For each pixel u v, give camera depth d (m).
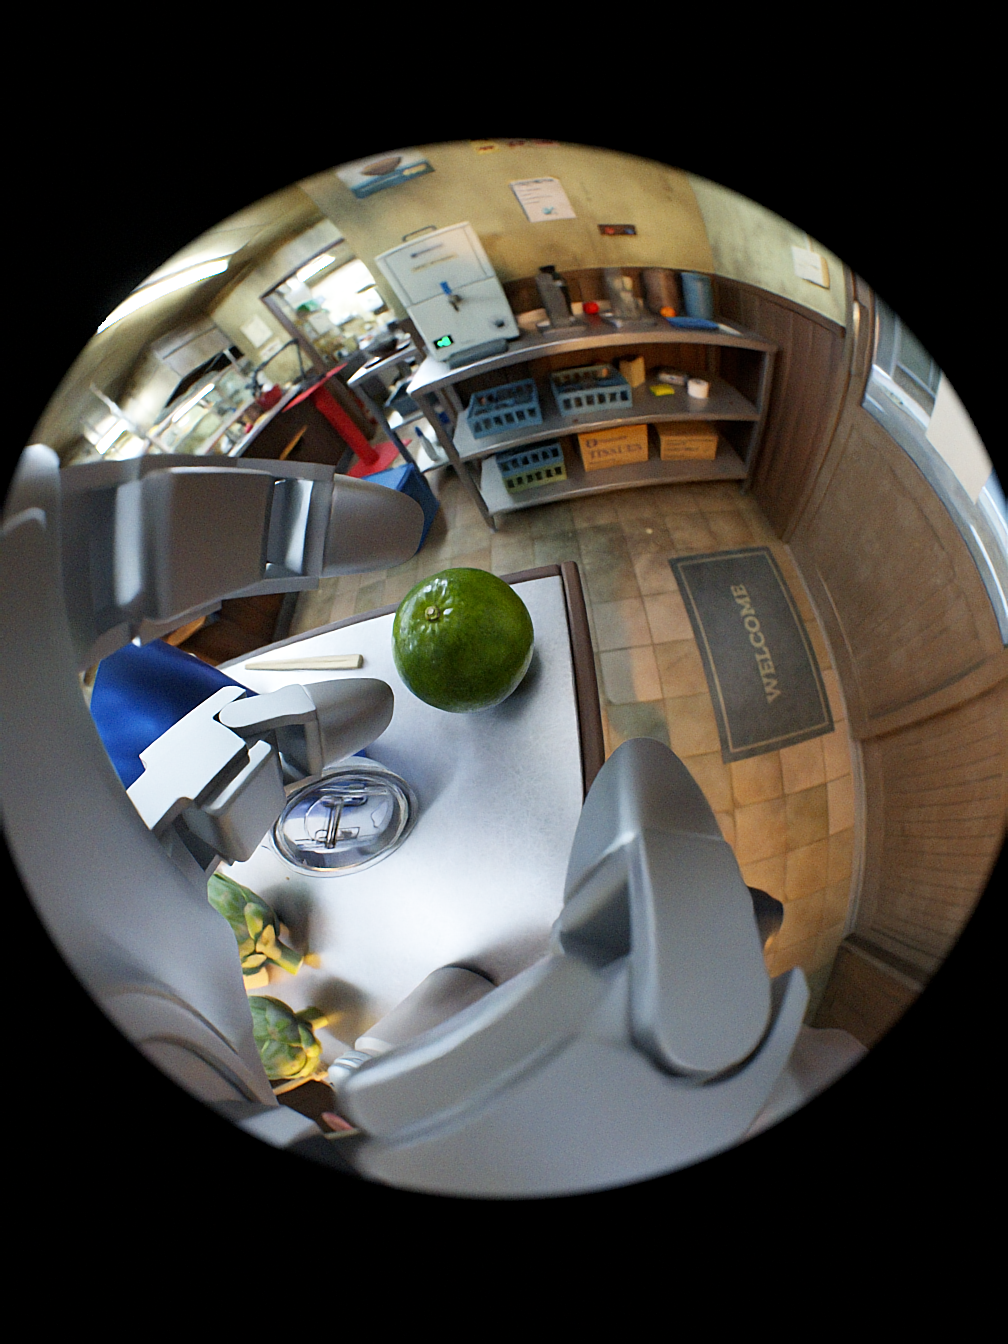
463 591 0.137
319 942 0.170
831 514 0.641
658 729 0.980
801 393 0.475
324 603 1.753
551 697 0.182
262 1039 0.070
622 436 1.070
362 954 0.158
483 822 0.170
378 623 0.245
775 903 0.238
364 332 2.844
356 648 0.244
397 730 0.207
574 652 0.188
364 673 0.233
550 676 0.186
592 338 0.600
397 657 0.145
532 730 0.179
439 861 0.169
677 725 0.962
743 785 0.821
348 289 2.008
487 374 1.068
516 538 1.425
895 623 0.446
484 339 0.711
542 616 0.200
